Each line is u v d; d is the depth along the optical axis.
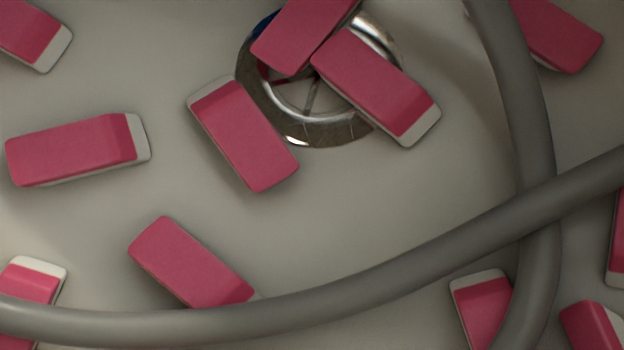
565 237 0.625
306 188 0.632
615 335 0.592
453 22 0.648
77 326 0.594
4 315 0.593
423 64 0.644
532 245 0.602
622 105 0.638
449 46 0.646
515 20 0.602
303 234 0.627
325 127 0.636
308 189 0.632
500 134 0.636
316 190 0.632
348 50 0.631
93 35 0.650
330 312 0.592
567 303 0.618
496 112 0.638
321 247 0.626
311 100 0.641
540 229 0.603
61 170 0.624
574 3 0.649
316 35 0.633
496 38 0.600
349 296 0.591
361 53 0.631
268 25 0.635
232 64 0.646
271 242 0.627
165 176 0.634
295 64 0.631
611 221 0.626
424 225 0.627
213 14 0.651
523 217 0.588
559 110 0.638
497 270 0.619
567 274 0.621
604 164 0.596
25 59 0.639
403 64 0.644
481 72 0.643
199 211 0.630
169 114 0.641
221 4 0.652
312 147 0.636
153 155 0.637
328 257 0.625
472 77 0.642
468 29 0.647
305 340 0.617
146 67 0.646
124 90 0.644
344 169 0.634
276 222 0.629
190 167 0.635
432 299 0.620
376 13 0.650
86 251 0.627
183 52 0.647
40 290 0.611
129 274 0.625
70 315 0.595
